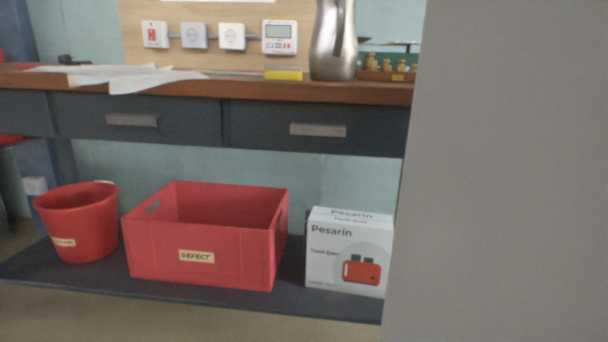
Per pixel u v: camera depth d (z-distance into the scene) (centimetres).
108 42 150.6
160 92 75.2
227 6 115.6
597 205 21.6
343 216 108.0
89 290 109.1
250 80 73.2
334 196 163.2
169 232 106.2
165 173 169.8
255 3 114.2
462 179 26.2
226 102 78.2
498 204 25.1
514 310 26.4
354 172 157.8
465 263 27.8
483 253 26.7
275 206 137.7
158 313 123.7
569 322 24.3
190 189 139.7
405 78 81.3
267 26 112.4
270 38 113.7
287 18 114.6
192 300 105.7
